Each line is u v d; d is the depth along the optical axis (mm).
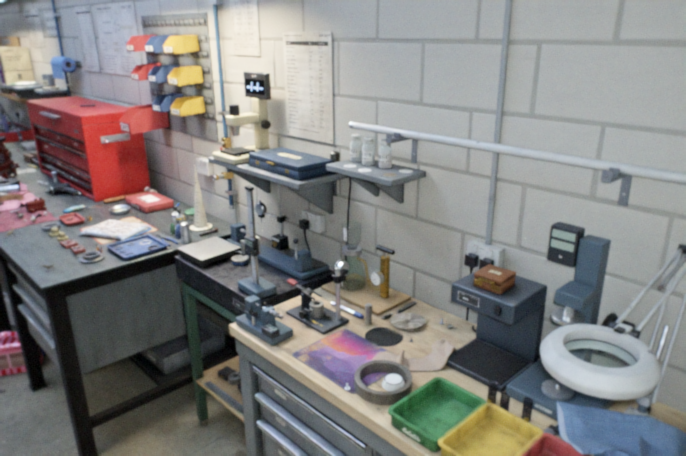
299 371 1611
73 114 3134
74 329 2376
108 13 3416
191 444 2606
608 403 1419
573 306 1344
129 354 2587
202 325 3151
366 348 1718
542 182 1583
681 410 1451
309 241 2474
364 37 1943
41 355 3262
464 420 1335
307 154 2222
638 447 1302
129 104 3533
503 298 1468
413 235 2002
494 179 1682
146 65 3005
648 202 1387
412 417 1410
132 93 3457
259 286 2073
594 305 1401
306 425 1740
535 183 1599
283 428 1853
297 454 1779
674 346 1425
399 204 2014
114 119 3180
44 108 3504
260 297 2039
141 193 3316
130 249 2515
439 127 1801
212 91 2752
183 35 2768
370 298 2011
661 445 1299
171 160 3287
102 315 2448
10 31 5050
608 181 1313
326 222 2350
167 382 2734
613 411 1375
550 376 1516
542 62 1499
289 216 2540
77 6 3766
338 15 2008
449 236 1881
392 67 1884
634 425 1344
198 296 2383
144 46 2982
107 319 2469
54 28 4176
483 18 1592
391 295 2032
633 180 1400
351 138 2003
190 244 2465
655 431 1327
